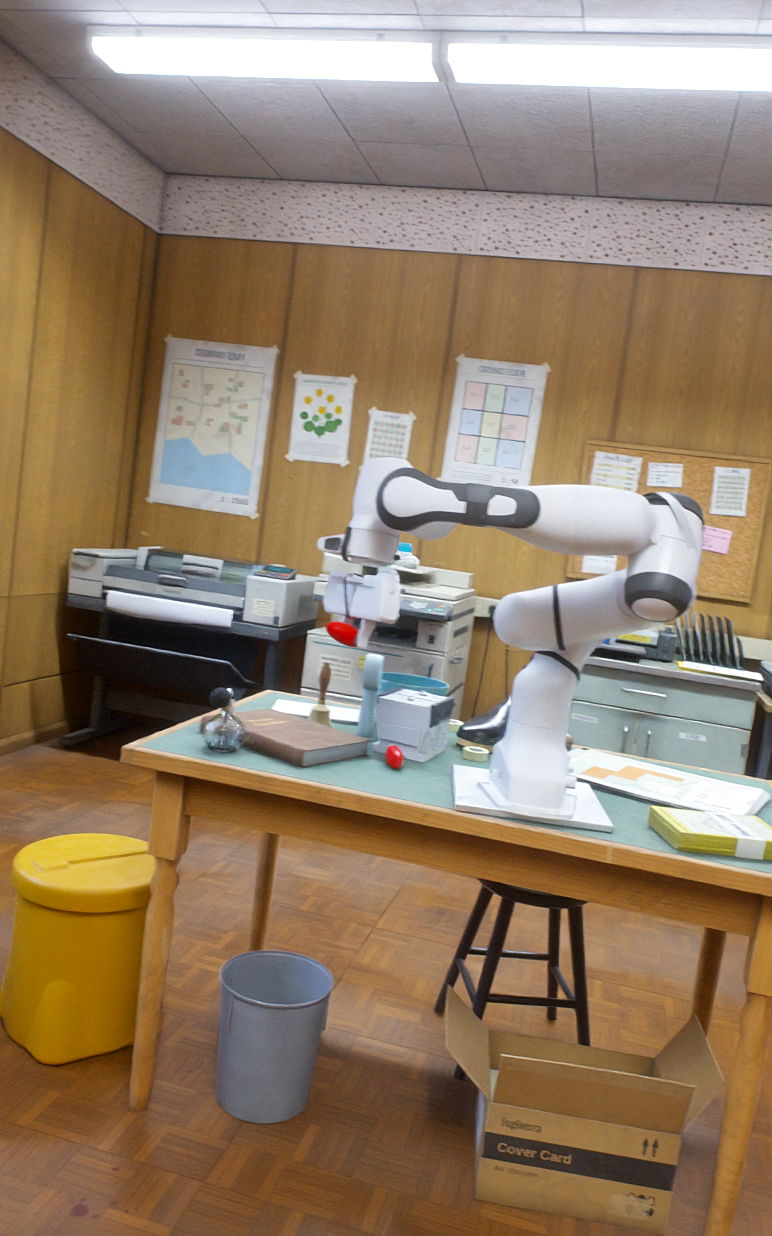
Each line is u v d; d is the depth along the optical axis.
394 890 3.323
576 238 4.412
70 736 4.513
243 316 4.834
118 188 4.482
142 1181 1.773
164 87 3.824
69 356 4.333
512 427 4.549
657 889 1.694
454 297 4.570
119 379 4.767
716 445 4.339
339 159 4.348
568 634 1.720
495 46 3.059
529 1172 1.826
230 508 4.917
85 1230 1.640
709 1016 2.302
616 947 3.093
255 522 4.892
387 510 1.515
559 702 1.788
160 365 4.958
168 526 5.008
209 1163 1.844
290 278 4.757
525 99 3.500
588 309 4.432
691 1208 1.897
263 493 4.871
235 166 4.621
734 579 4.344
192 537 4.980
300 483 4.820
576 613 1.699
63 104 4.000
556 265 4.453
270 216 4.752
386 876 3.443
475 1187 1.848
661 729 3.823
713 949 2.278
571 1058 2.073
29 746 4.470
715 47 2.907
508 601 1.749
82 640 4.289
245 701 2.416
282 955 2.165
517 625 1.726
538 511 1.473
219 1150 1.885
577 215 4.404
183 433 4.951
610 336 4.417
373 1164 1.903
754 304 4.261
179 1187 1.770
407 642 4.146
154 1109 1.983
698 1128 2.167
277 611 4.236
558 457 4.509
